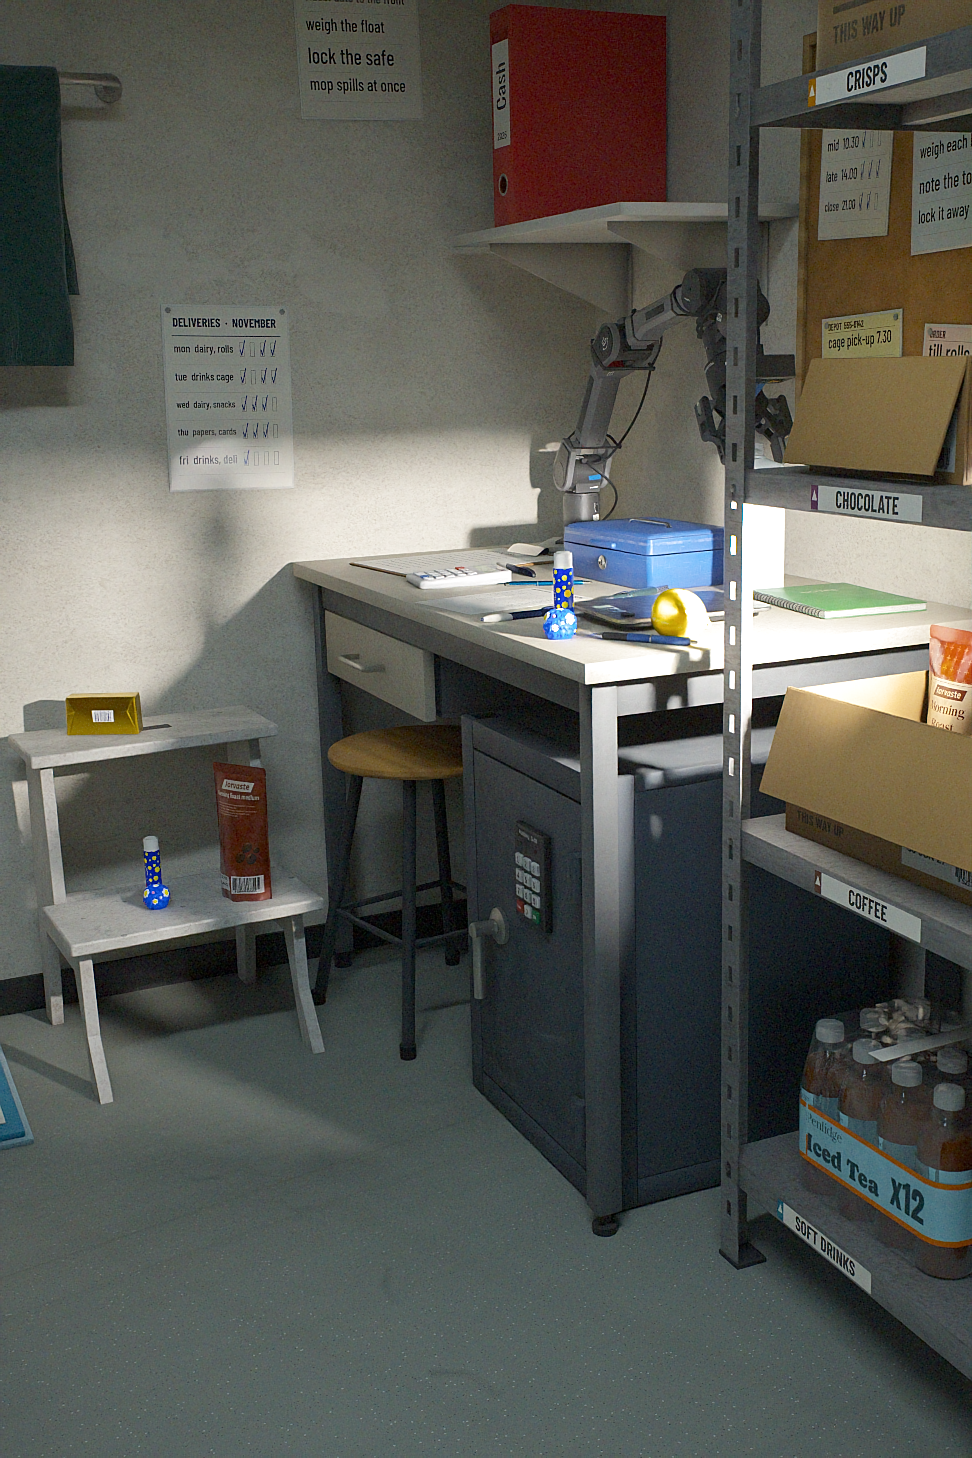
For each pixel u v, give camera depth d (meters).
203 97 2.566
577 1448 1.612
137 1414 1.685
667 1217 2.031
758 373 2.165
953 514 1.407
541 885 2.056
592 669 1.784
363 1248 1.980
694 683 1.885
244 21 2.569
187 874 2.713
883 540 2.236
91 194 2.526
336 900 2.677
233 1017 2.688
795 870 1.701
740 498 1.708
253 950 2.811
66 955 2.483
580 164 2.548
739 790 1.779
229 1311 1.859
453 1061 2.495
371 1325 1.824
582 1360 1.750
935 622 1.973
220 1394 1.712
